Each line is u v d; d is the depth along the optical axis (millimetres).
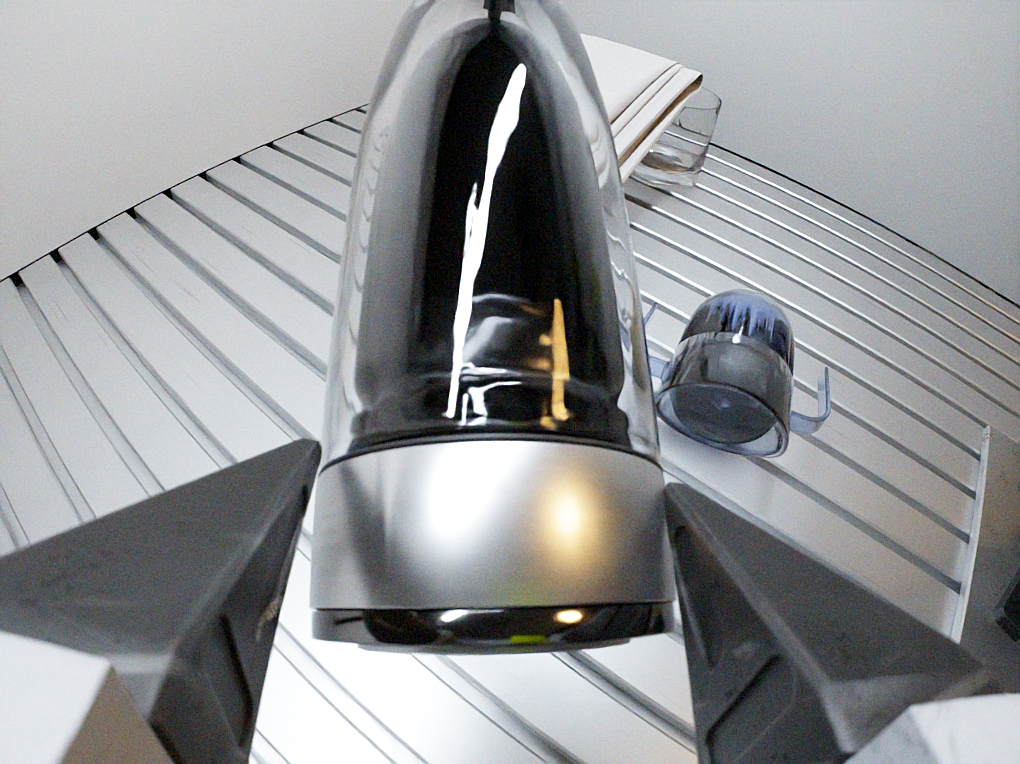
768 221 539
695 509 90
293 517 81
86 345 353
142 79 414
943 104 447
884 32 446
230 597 53
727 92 596
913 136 486
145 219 464
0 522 257
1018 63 388
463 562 77
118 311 378
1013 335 455
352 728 219
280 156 545
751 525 86
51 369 335
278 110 552
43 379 329
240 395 336
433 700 231
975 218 484
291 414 330
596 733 226
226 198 487
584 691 239
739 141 623
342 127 597
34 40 328
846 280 478
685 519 89
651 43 616
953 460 342
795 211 554
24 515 262
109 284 398
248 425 322
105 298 387
